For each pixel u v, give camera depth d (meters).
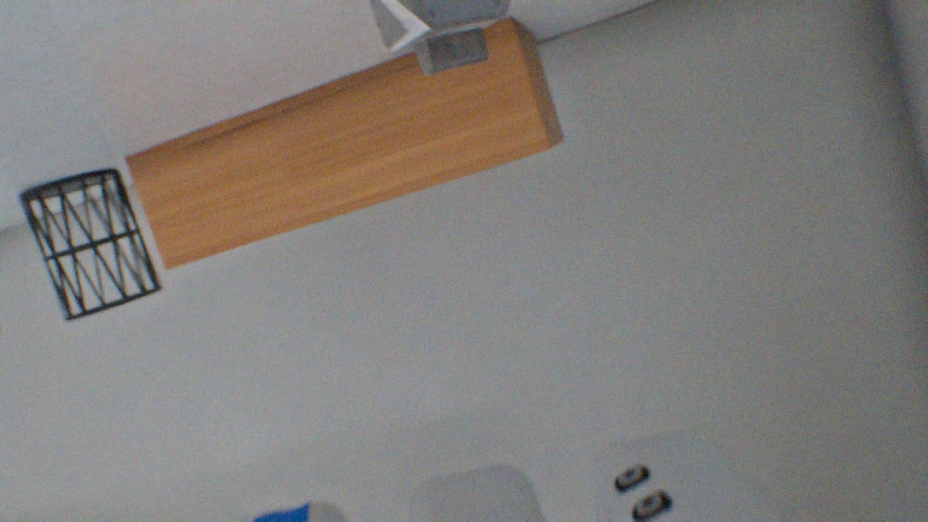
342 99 0.508
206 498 0.825
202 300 0.780
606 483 0.078
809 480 0.690
